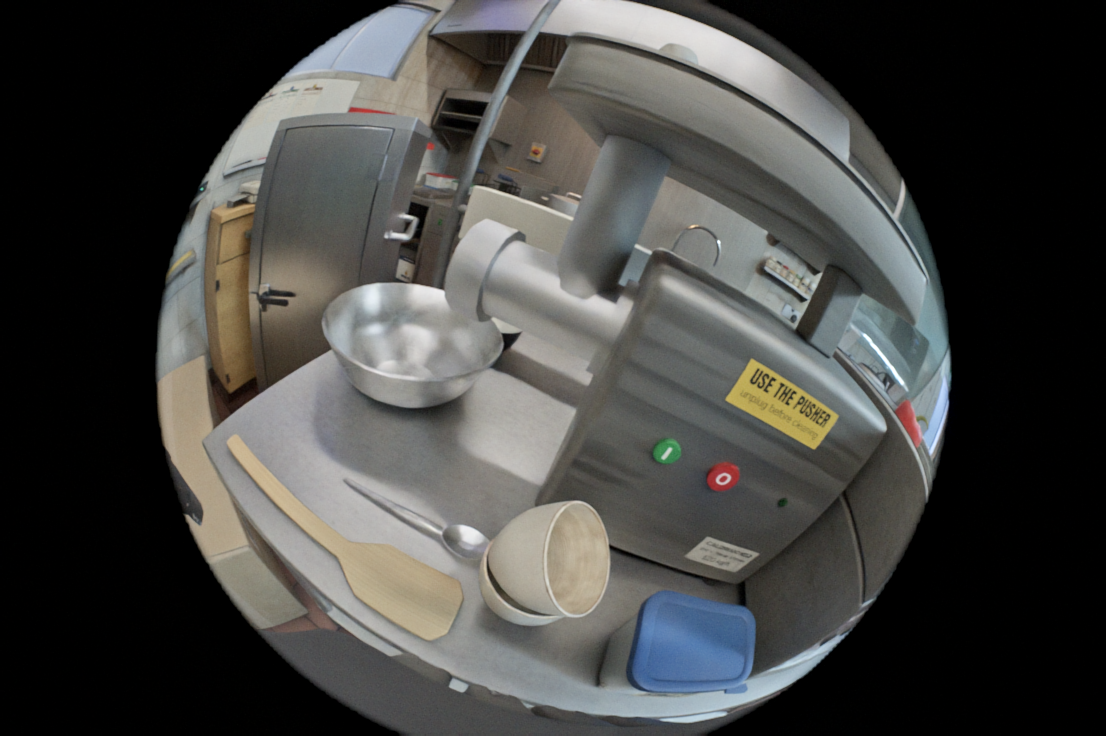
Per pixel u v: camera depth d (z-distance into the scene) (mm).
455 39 1267
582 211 279
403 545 263
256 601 365
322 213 606
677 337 214
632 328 225
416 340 500
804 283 1795
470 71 1702
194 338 808
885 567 97
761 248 1882
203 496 331
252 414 283
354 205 627
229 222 655
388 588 215
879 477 180
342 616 553
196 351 844
